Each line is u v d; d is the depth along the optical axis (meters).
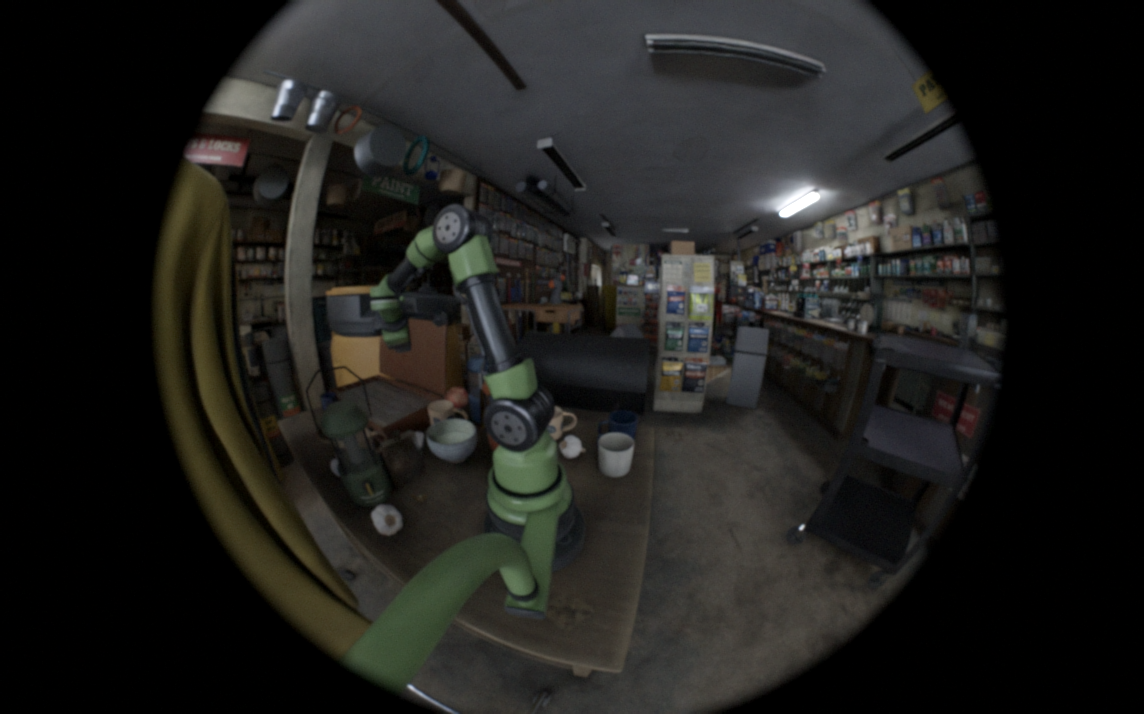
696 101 1.435
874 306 1.189
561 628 0.155
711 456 1.532
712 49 0.821
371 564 0.483
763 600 0.361
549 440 0.316
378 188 1.885
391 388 0.827
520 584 0.121
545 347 1.232
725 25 0.616
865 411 0.484
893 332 1.073
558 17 0.747
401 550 0.235
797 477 1.053
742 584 0.493
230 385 0.076
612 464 0.518
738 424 1.913
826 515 0.543
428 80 1.099
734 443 1.639
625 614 0.177
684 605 0.479
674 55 0.990
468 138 2.041
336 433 0.284
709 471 1.370
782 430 1.654
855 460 0.923
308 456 0.353
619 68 1.196
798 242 4.334
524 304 3.504
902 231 1.233
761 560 0.582
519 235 4.153
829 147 1.348
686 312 2.207
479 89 1.344
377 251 4.288
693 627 0.356
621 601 0.202
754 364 2.140
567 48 1.016
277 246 2.178
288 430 0.401
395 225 3.271
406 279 0.331
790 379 2.323
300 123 0.703
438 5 0.484
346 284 3.521
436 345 0.798
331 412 0.300
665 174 2.968
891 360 0.412
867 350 1.130
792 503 0.860
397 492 0.377
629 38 0.901
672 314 2.245
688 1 0.522
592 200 4.232
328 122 0.789
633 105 1.625
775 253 5.420
